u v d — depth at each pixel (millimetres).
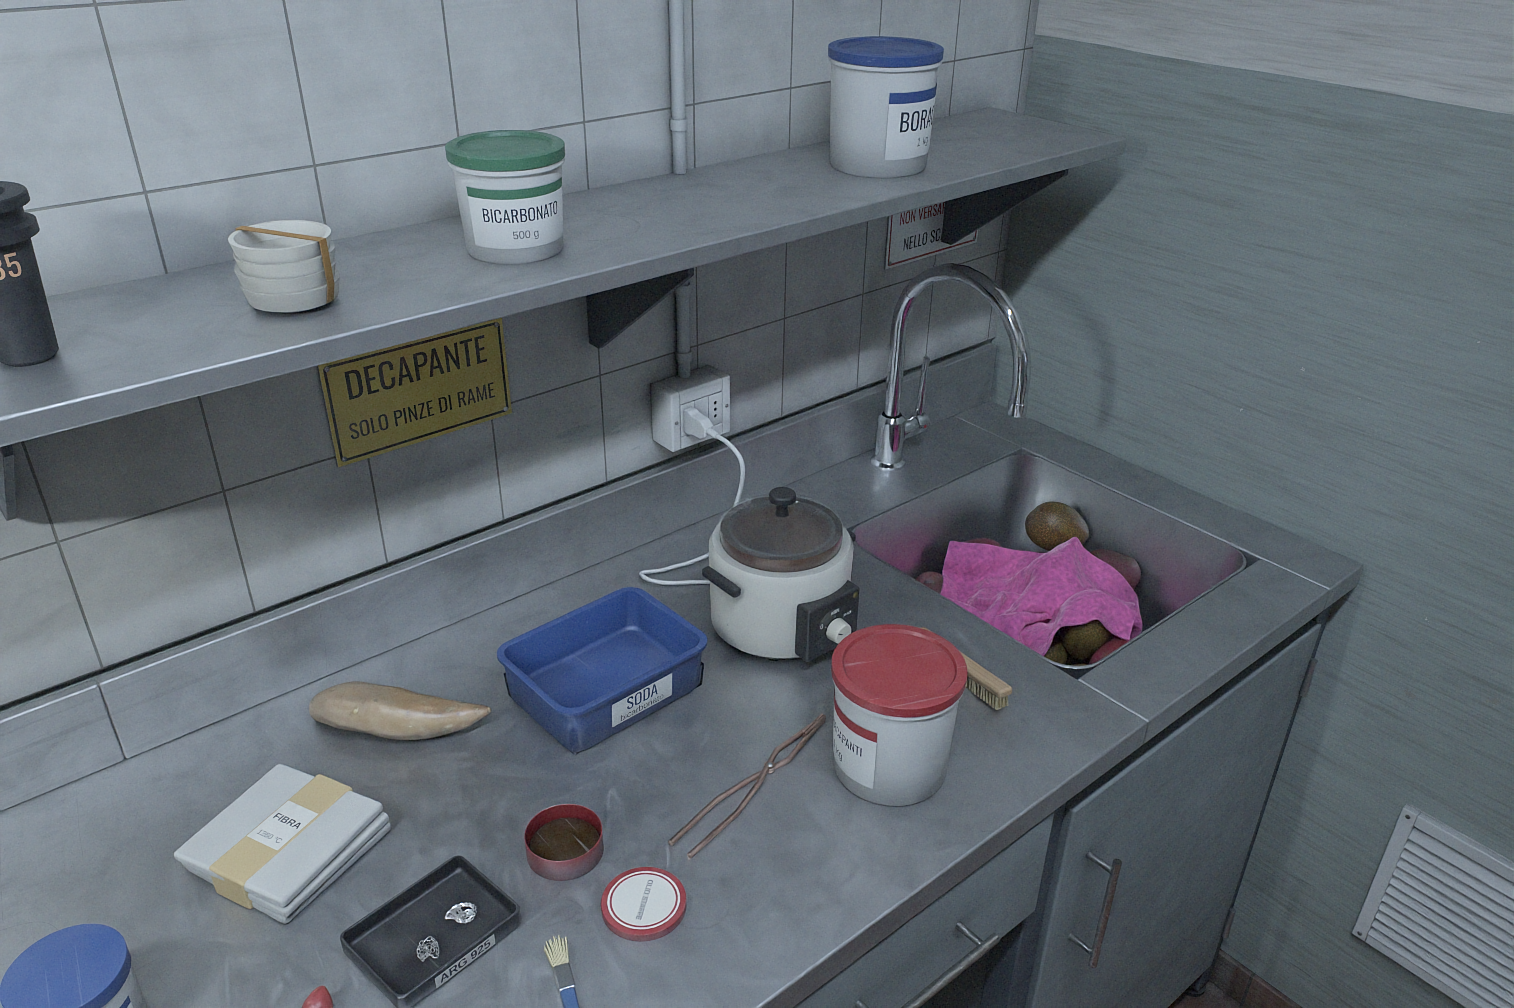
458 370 1294
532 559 1450
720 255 1171
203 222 1063
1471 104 1302
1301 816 1782
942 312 1816
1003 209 1633
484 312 1022
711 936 1028
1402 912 1683
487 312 1024
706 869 1092
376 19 1089
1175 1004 1988
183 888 1067
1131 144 1632
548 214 1084
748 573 1290
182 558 1179
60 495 1079
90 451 1080
